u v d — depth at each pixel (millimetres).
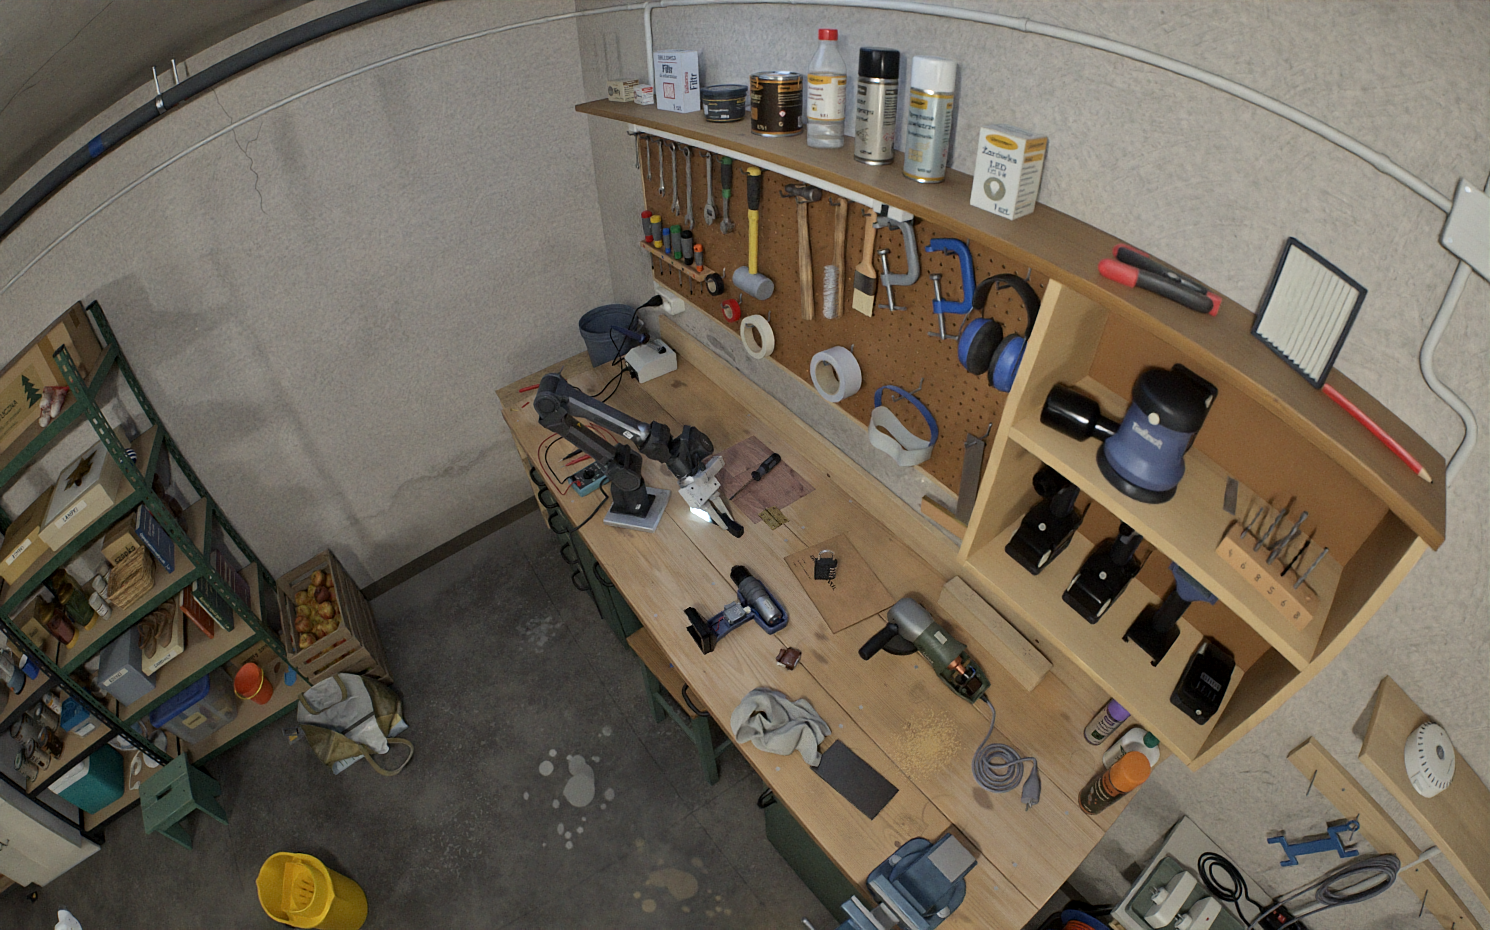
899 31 813
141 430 1334
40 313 833
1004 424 802
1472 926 380
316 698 1871
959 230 729
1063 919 1507
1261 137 483
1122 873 1346
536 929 1592
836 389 1363
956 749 1150
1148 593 949
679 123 1130
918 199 772
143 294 1132
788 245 1323
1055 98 686
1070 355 791
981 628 1286
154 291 1159
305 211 1413
